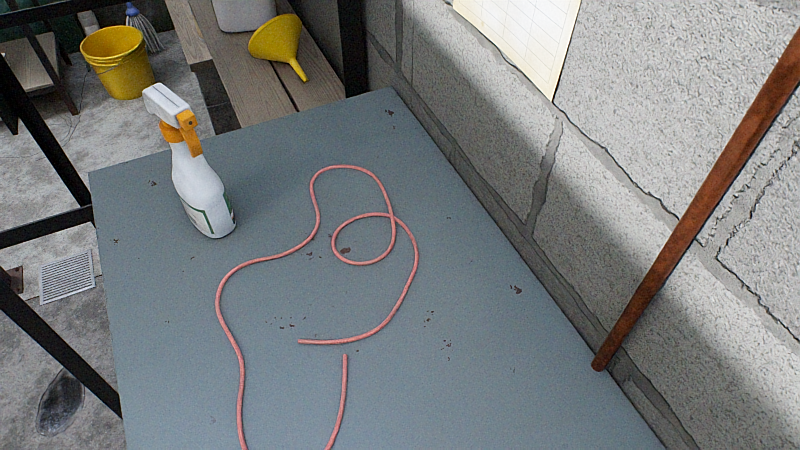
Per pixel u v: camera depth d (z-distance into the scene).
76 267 2.135
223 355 0.646
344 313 0.682
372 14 0.970
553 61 0.539
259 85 1.235
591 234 0.583
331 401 0.610
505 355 0.646
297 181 0.830
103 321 1.986
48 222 1.016
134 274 0.720
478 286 0.708
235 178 0.834
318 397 0.613
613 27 0.456
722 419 0.491
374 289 0.705
